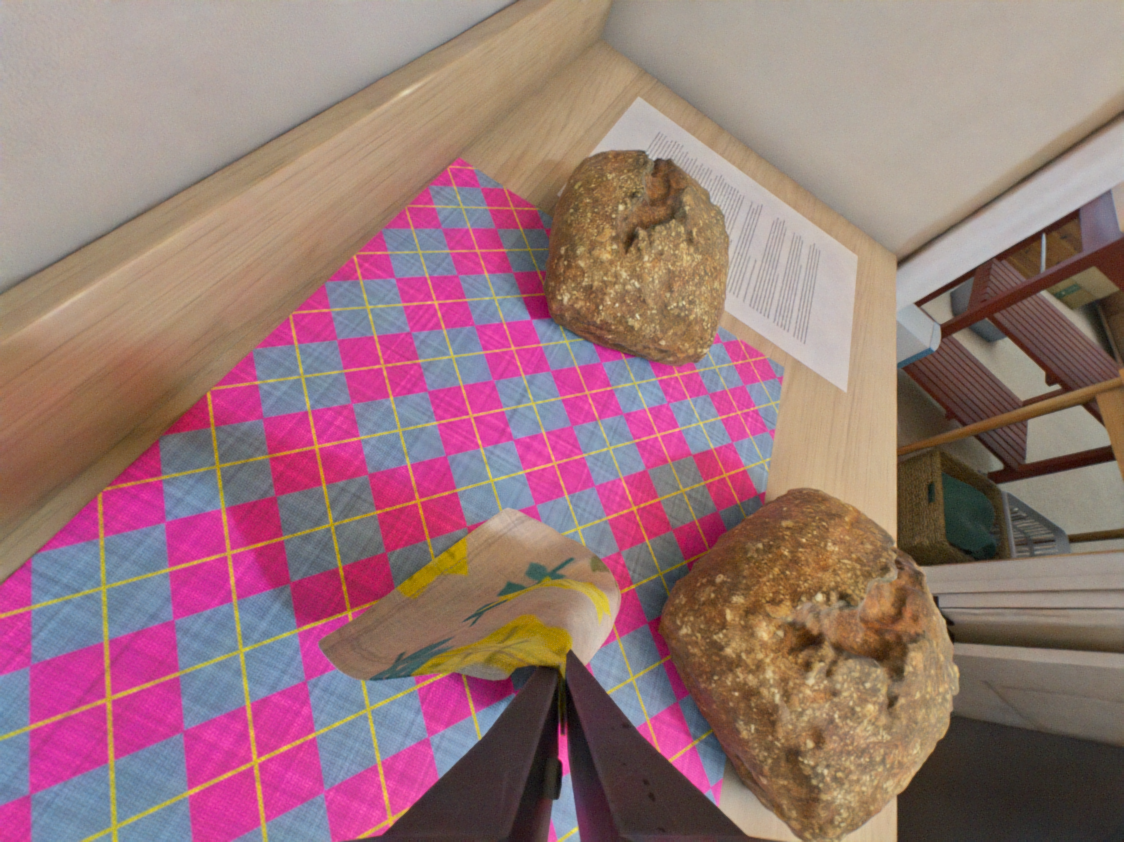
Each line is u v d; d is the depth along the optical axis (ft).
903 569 0.775
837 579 0.688
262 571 0.646
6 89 0.382
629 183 0.909
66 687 0.532
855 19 1.400
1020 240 1.659
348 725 0.611
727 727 0.686
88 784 0.508
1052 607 3.270
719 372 1.172
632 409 1.016
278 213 0.681
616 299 0.902
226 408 0.716
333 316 0.846
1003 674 3.689
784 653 0.650
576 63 1.564
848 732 0.614
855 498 1.170
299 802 0.563
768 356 1.281
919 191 1.673
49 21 0.382
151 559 0.607
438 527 0.759
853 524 0.792
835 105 1.582
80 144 0.451
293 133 0.669
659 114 1.627
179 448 0.671
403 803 0.598
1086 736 3.601
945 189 1.635
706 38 1.588
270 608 0.632
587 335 1.003
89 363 0.535
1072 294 10.867
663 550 0.896
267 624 0.624
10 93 0.385
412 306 0.917
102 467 0.633
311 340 0.812
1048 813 2.677
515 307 1.014
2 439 0.492
